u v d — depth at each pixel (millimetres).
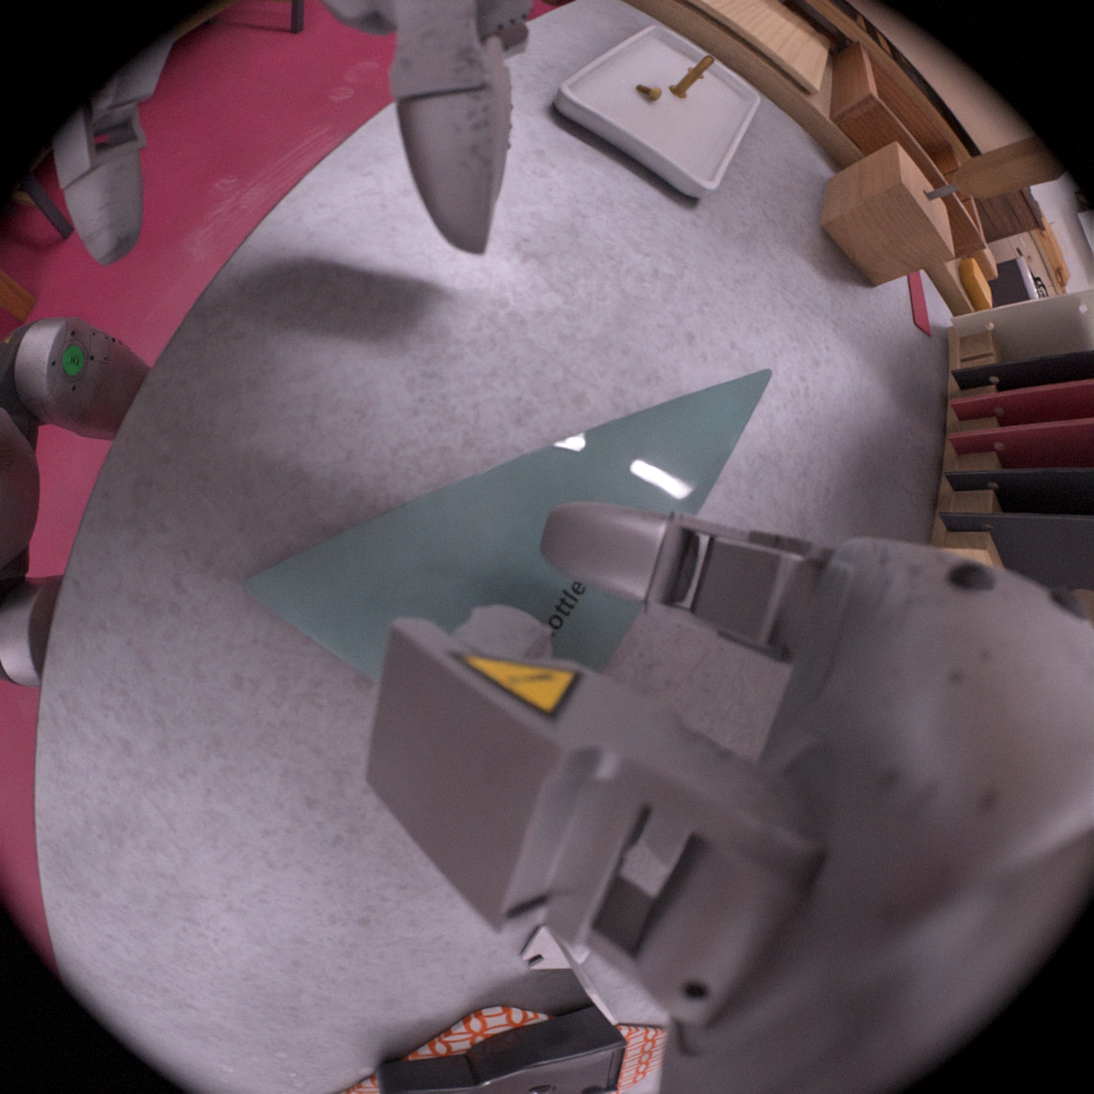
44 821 89
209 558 122
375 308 136
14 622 197
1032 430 181
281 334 126
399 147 133
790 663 89
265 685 129
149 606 114
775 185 202
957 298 282
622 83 161
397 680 59
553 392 158
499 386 152
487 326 149
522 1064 132
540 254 155
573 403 161
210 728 122
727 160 171
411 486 143
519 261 152
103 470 106
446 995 150
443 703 51
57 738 97
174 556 117
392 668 60
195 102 654
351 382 135
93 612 106
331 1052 128
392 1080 121
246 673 127
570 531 120
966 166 122
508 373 153
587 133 160
